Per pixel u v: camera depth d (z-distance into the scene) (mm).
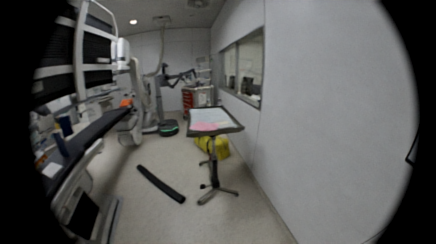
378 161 213
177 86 3862
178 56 3492
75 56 351
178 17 2354
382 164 189
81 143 604
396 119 137
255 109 1364
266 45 979
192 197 1227
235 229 870
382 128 210
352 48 294
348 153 390
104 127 976
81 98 498
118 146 1982
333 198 428
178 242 689
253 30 1121
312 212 557
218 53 2699
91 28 434
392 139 154
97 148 720
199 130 890
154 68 3395
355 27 228
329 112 513
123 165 1522
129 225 694
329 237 338
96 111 2793
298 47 642
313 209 556
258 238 755
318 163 588
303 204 660
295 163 796
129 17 1628
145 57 3152
